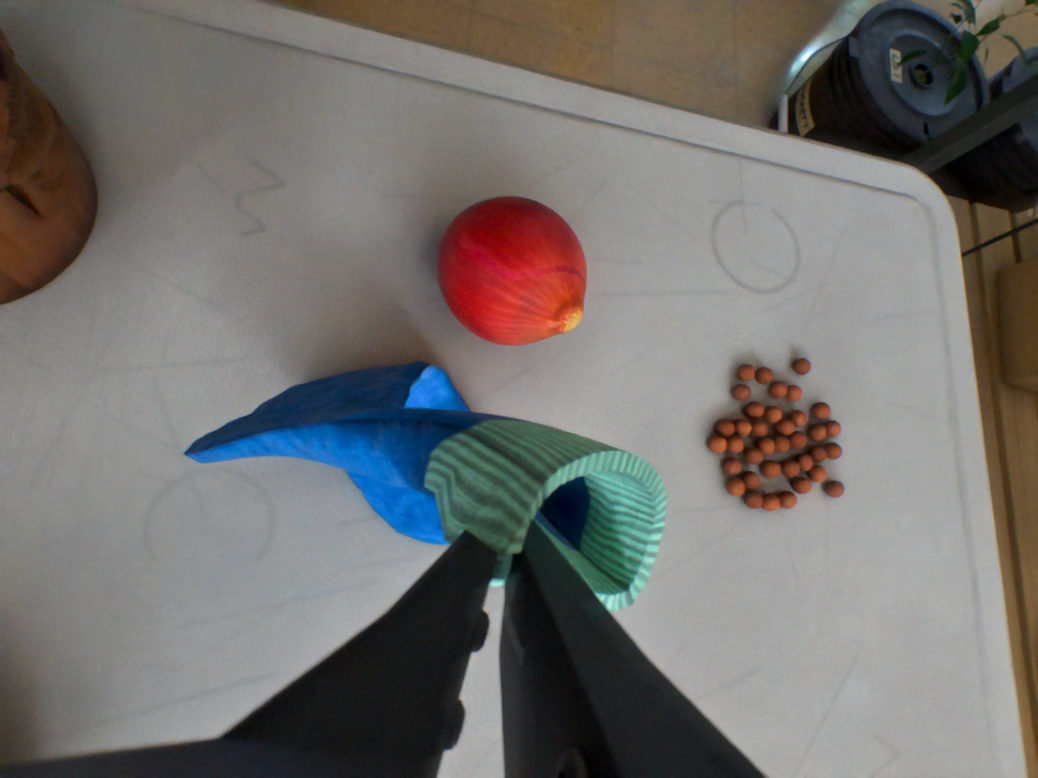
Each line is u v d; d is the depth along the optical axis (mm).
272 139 327
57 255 273
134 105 310
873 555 376
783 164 425
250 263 310
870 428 396
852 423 393
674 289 377
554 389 341
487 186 356
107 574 266
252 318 305
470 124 362
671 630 331
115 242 295
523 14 1306
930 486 400
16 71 222
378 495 296
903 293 428
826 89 1245
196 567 276
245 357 300
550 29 1318
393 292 327
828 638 356
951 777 359
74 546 265
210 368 295
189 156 313
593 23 1353
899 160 1116
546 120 377
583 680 65
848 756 344
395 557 300
